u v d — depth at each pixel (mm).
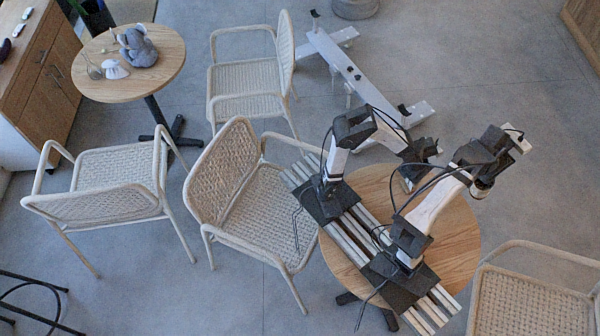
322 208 1536
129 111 2964
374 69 3073
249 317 2110
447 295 1349
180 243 2362
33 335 2116
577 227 2289
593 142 2602
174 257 2316
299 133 2768
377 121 1255
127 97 1996
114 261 2321
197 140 2720
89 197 1684
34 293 2241
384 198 1610
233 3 3629
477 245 1482
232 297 2172
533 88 2883
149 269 2284
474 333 1620
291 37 2085
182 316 2130
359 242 1495
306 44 3043
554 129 2675
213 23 3485
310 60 3165
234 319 2108
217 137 1749
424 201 994
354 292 1413
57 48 2711
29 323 2152
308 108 2890
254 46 3291
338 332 2046
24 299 2225
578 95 2826
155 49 2186
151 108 2441
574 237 2257
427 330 1293
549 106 2785
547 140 2629
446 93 2900
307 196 1580
